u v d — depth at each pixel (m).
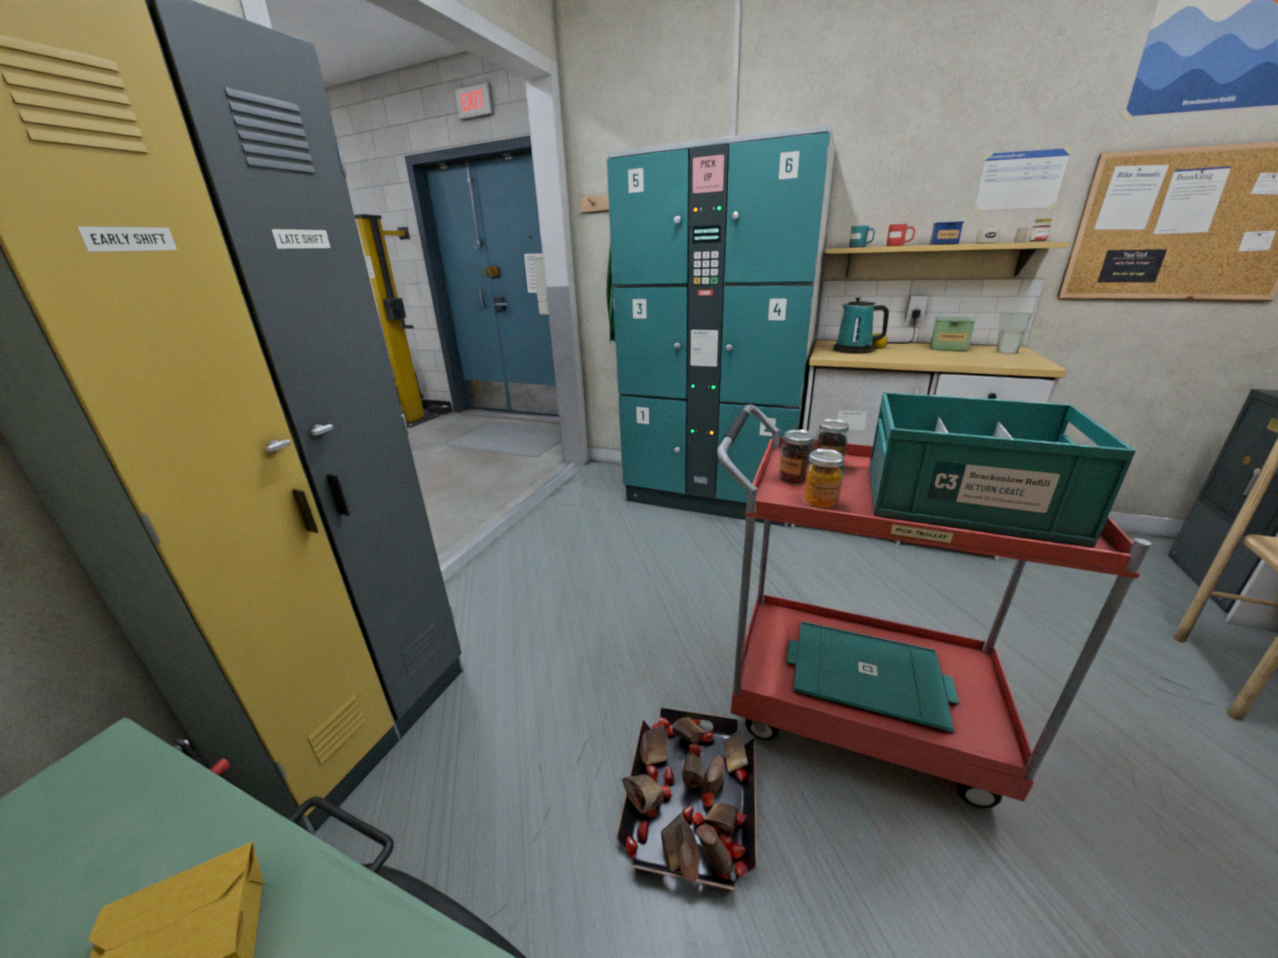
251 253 0.928
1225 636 1.721
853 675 1.388
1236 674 1.568
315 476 1.110
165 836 0.585
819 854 1.159
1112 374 2.162
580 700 1.601
